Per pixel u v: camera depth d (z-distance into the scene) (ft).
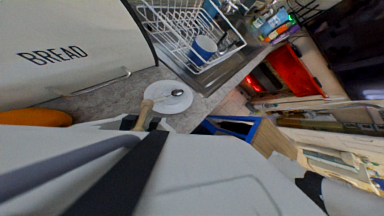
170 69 1.001
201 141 0.202
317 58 2.903
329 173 6.962
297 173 0.979
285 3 2.374
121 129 0.260
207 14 1.298
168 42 1.010
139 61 0.731
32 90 0.448
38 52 0.389
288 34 2.595
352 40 2.165
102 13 0.462
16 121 0.373
